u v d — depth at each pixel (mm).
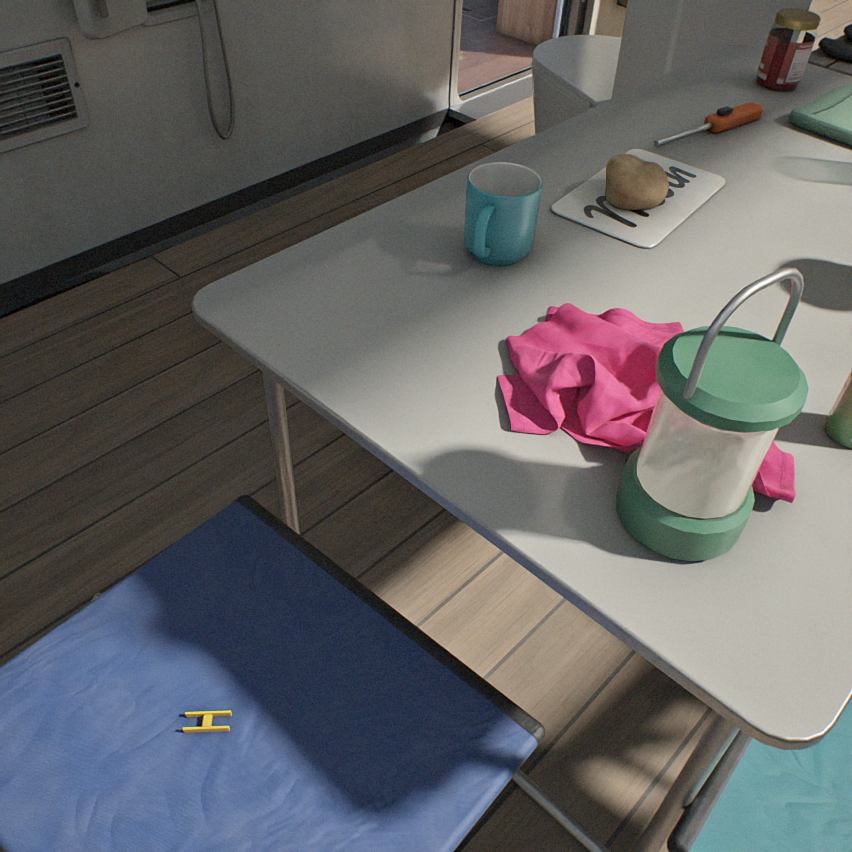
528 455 698
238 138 2346
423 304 853
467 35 3501
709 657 563
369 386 755
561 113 2098
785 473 677
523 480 677
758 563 624
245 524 962
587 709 1280
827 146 1174
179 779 745
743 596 601
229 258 2171
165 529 1506
